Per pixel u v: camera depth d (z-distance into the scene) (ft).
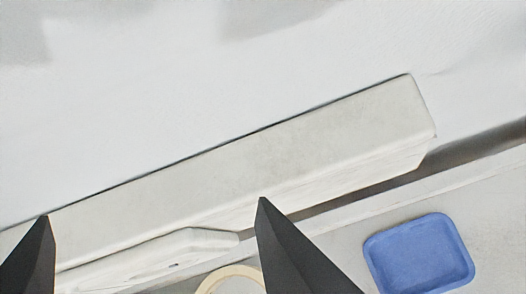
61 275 0.739
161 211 0.698
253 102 0.588
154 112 0.527
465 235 1.361
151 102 0.501
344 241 1.451
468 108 0.982
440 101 0.859
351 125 0.648
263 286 1.410
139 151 0.629
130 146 0.602
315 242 1.475
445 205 1.395
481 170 1.239
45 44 0.353
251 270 1.432
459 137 1.277
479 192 1.377
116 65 0.411
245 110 0.606
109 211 0.722
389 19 0.487
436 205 1.402
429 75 0.699
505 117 1.205
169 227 0.691
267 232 0.311
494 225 1.346
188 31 0.395
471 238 1.354
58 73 0.395
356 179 0.784
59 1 0.315
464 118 1.064
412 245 1.385
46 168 0.586
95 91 0.443
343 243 1.451
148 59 0.418
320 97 0.645
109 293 0.955
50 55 0.368
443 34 0.568
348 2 0.430
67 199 0.732
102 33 0.362
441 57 0.642
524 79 0.895
